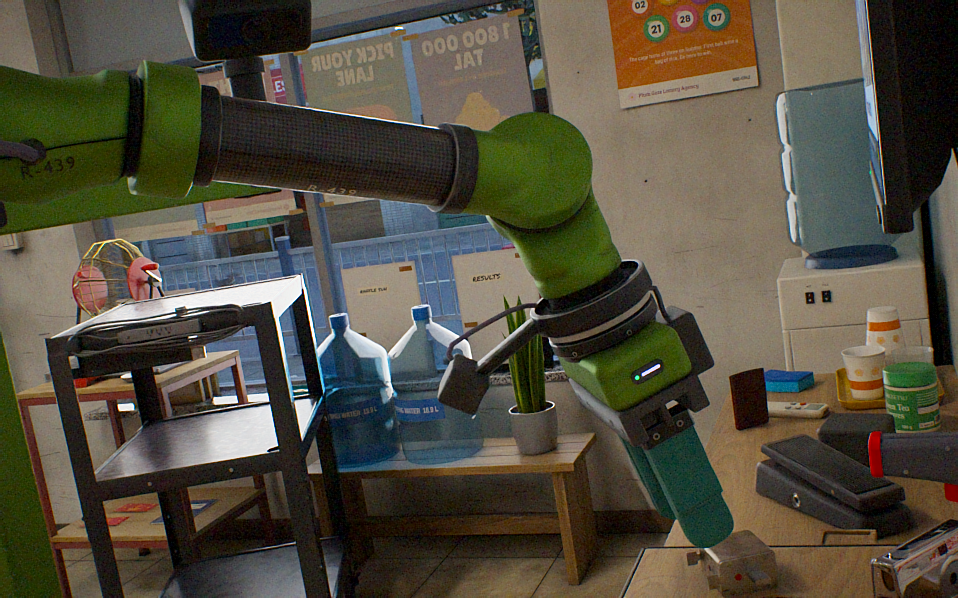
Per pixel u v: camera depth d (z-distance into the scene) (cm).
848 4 247.8
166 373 344.7
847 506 134.5
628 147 322.8
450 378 57.0
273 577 306.4
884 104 97.4
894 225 99.2
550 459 310.2
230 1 76.2
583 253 54.8
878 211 105.8
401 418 324.9
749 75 305.6
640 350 53.5
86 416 402.9
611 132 323.7
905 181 98.2
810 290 228.6
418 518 341.9
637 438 54.2
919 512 136.6
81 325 276.0
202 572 320.0
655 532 344.2
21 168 42.3
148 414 323.9
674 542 139.5
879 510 132.2
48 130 42.8
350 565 331.6
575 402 345.7
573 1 319.6
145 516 364.8
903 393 166.1
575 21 320.6
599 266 54.8
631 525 346.6
